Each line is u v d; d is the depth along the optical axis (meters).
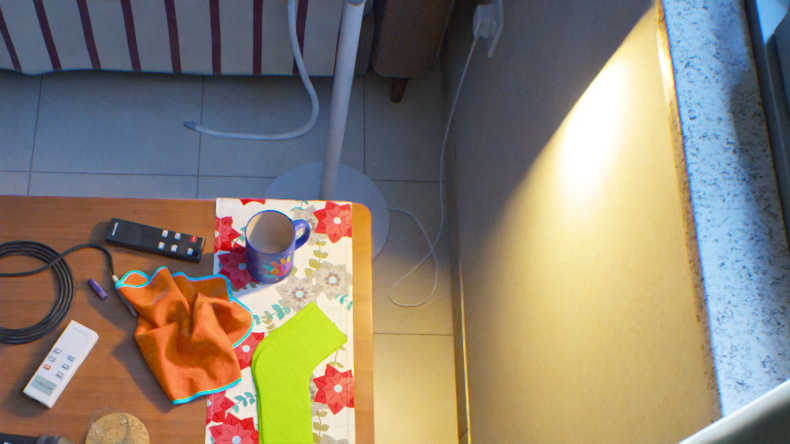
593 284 1.059
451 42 1.936
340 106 1.496
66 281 1.359
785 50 0.776
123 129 1.966
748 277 0.738
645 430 0.905
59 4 1.628
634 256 0.943
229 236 1.390
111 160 1.941
